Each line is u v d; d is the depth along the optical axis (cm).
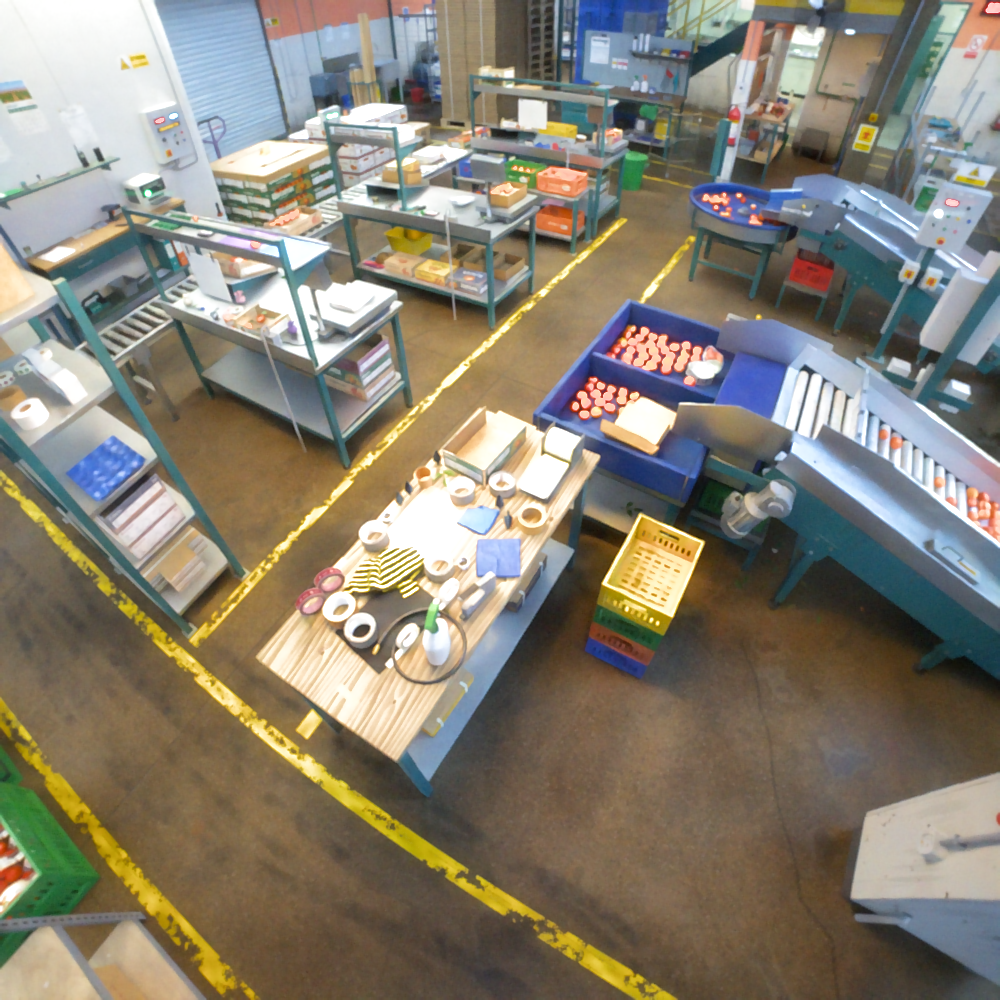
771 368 263.0
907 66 474.2
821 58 715.5
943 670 241.7
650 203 619.2
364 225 584.7
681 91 704.1
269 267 344.2
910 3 444.8
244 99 783.1
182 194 484.8
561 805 213.3
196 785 215.5
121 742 226.0
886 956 170.3
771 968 170.1
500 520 204.9
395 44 990.6
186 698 241.8
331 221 433.0
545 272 498.6
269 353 286.9
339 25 870.8
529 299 466.1
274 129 856.7
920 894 142.2
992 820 129.5
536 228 529.4
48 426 170.6
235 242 261.0
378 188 447.6
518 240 545.7
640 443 229.0
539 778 221.0
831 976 167.5
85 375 189.9
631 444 232.1
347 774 221.8
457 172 697.2
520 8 734.5
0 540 304.0
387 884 193.0
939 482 234.3
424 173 507.4
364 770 223.1
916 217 398.9
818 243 396.9
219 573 275.1
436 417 368.2
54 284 150.3
